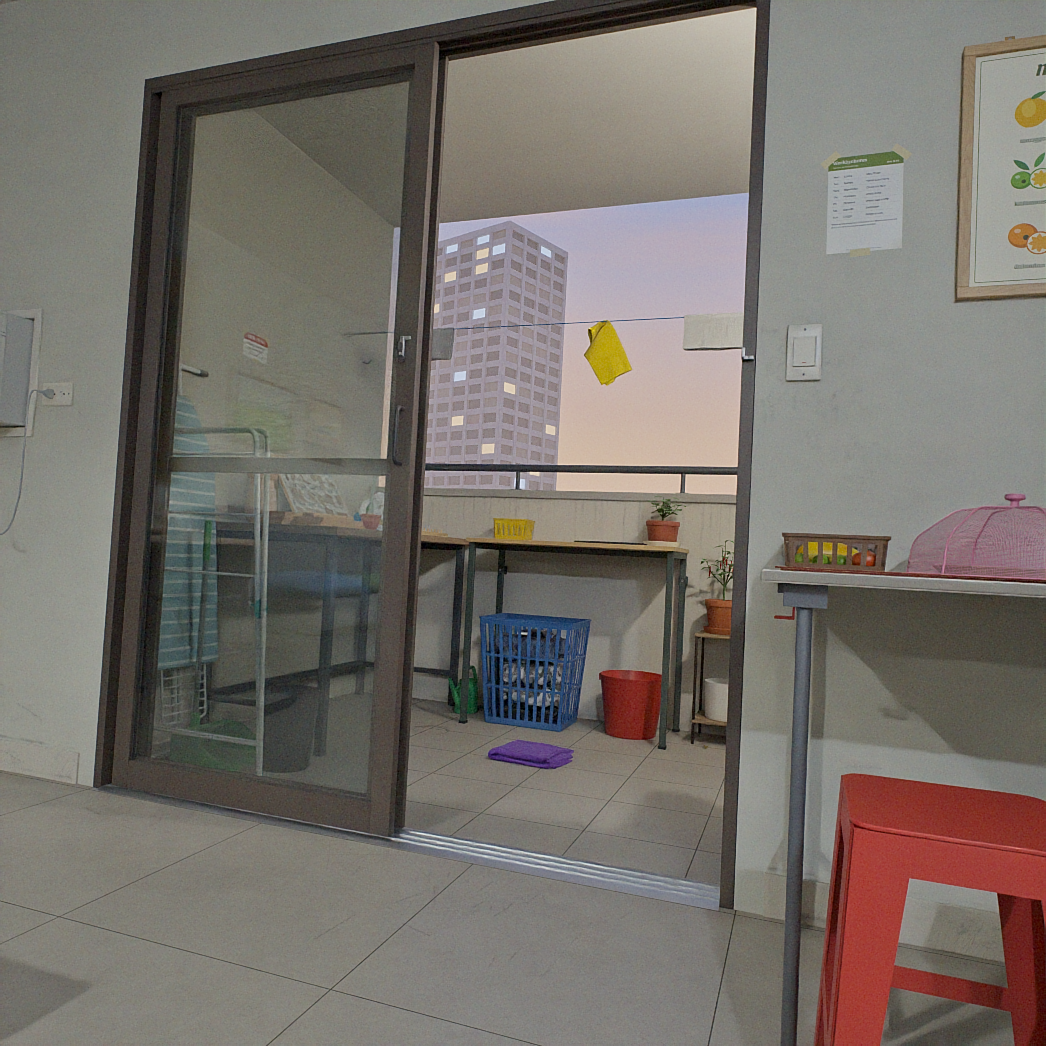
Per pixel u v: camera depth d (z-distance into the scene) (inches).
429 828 82.93
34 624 95.23
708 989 54.25
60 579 94.26
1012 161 63.09
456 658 150.26
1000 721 61.47
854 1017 34.49
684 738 132.31
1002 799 40.43
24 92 100.88
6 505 97.86
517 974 54.90
